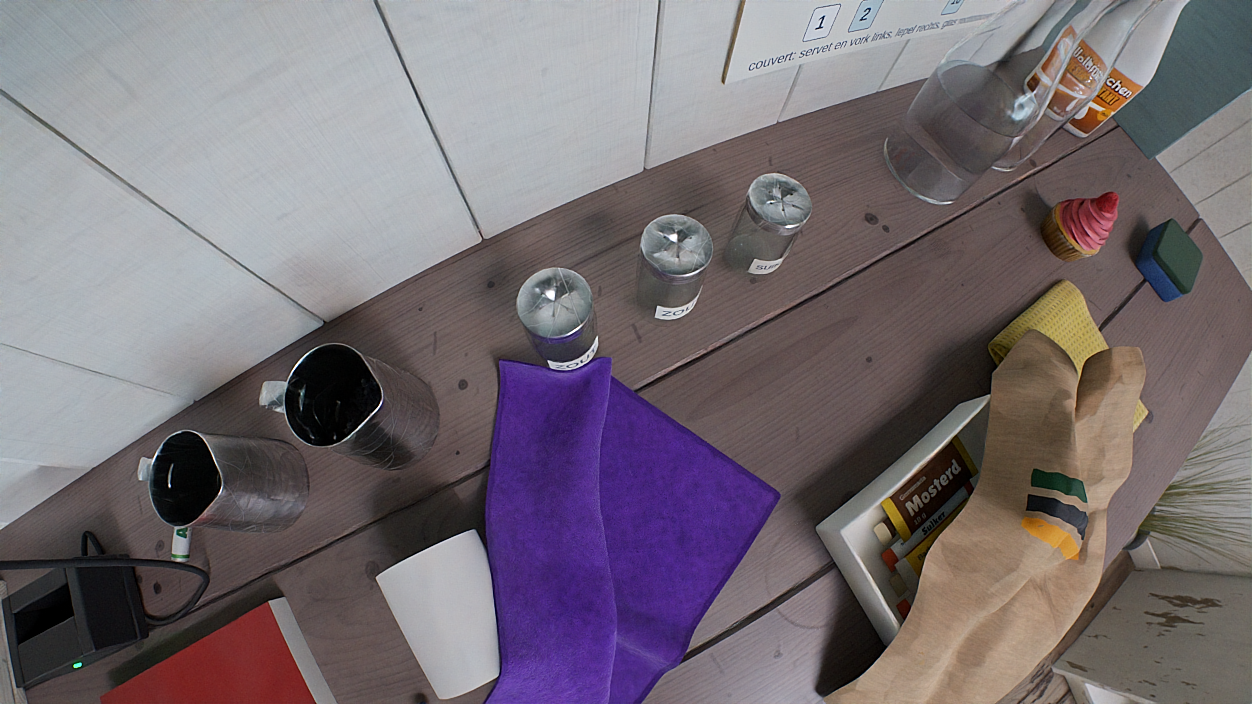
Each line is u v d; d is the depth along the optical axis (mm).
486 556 259
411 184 265
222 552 285
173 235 190
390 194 263
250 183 197
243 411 318
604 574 283
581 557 285
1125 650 862
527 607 251
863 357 335
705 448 313
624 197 373
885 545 288
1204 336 347
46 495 282
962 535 246
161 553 281
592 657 255
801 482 308
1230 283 371
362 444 241
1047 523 219
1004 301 352
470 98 230
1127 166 418
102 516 286
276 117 176
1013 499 245
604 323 341
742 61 294
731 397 326
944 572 252
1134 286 363
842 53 329
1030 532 221
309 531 293
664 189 376
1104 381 255
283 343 327
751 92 341
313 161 210
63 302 172
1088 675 886
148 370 255
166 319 231
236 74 147
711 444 316
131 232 172
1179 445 311
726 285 351
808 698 264
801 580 289
